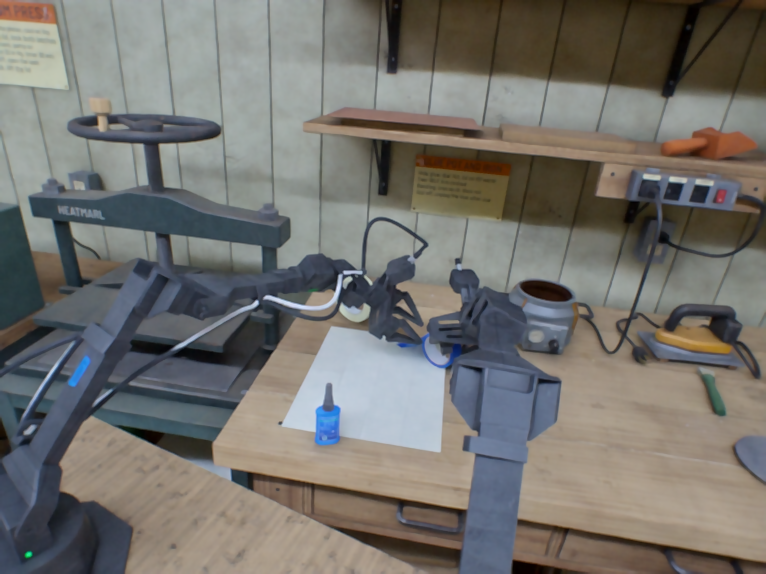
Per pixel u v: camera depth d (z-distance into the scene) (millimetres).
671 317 1052
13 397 998
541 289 1151
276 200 1329
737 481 746
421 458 739
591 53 1074
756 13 1001
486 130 1079
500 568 392
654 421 864
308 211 1328
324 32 1136
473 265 1323
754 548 662
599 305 1318
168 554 649
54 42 1232
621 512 676
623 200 1194
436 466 727
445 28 1095
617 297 1301
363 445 755
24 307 1121
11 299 1083
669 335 1058
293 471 730
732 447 817
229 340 980
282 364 935
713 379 982
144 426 977
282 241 1000
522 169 1198
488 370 447
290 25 1140
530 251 1283
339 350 994
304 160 1270
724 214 1173
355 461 724
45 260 1420
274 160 1282
